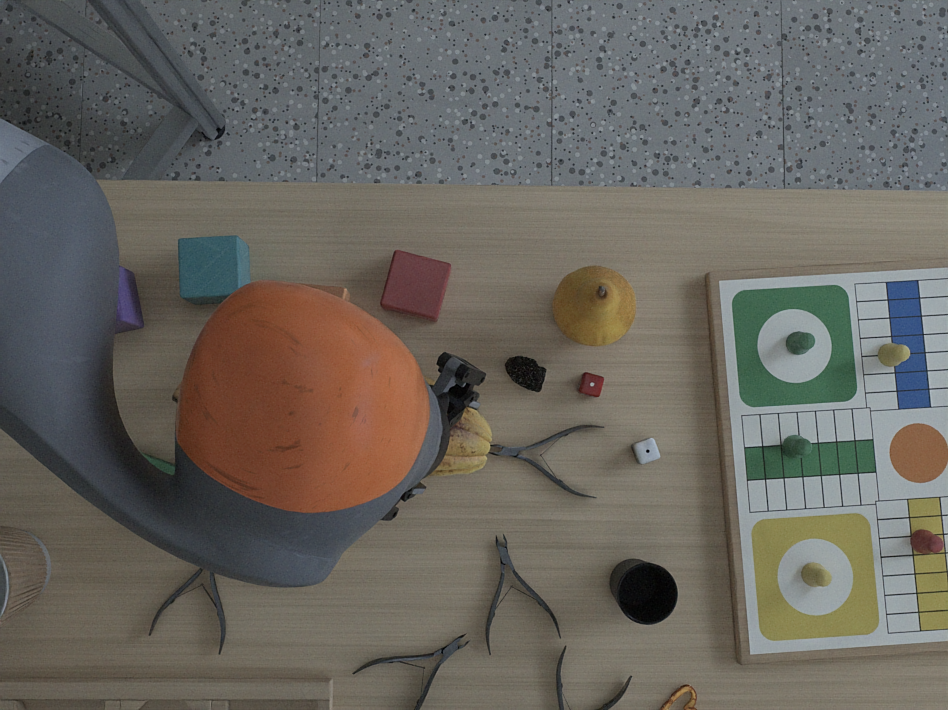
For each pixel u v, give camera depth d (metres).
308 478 0.458
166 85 1.344
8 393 0.445
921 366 0.868
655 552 0.861
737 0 1.645
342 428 0.452
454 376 0.711
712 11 1.643
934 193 0.894
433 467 0.672
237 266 0.828
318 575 0.507
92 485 0.468
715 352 0.865
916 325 0.871
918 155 1.630
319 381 0.444
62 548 0.850
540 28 1.633
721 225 0.887
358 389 0.451
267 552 0.481
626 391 0.872
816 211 0.890
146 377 0.864
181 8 1.622
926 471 0.860
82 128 1.601
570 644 0.853
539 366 0.855
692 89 1.630
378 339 0.469
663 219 0.886
